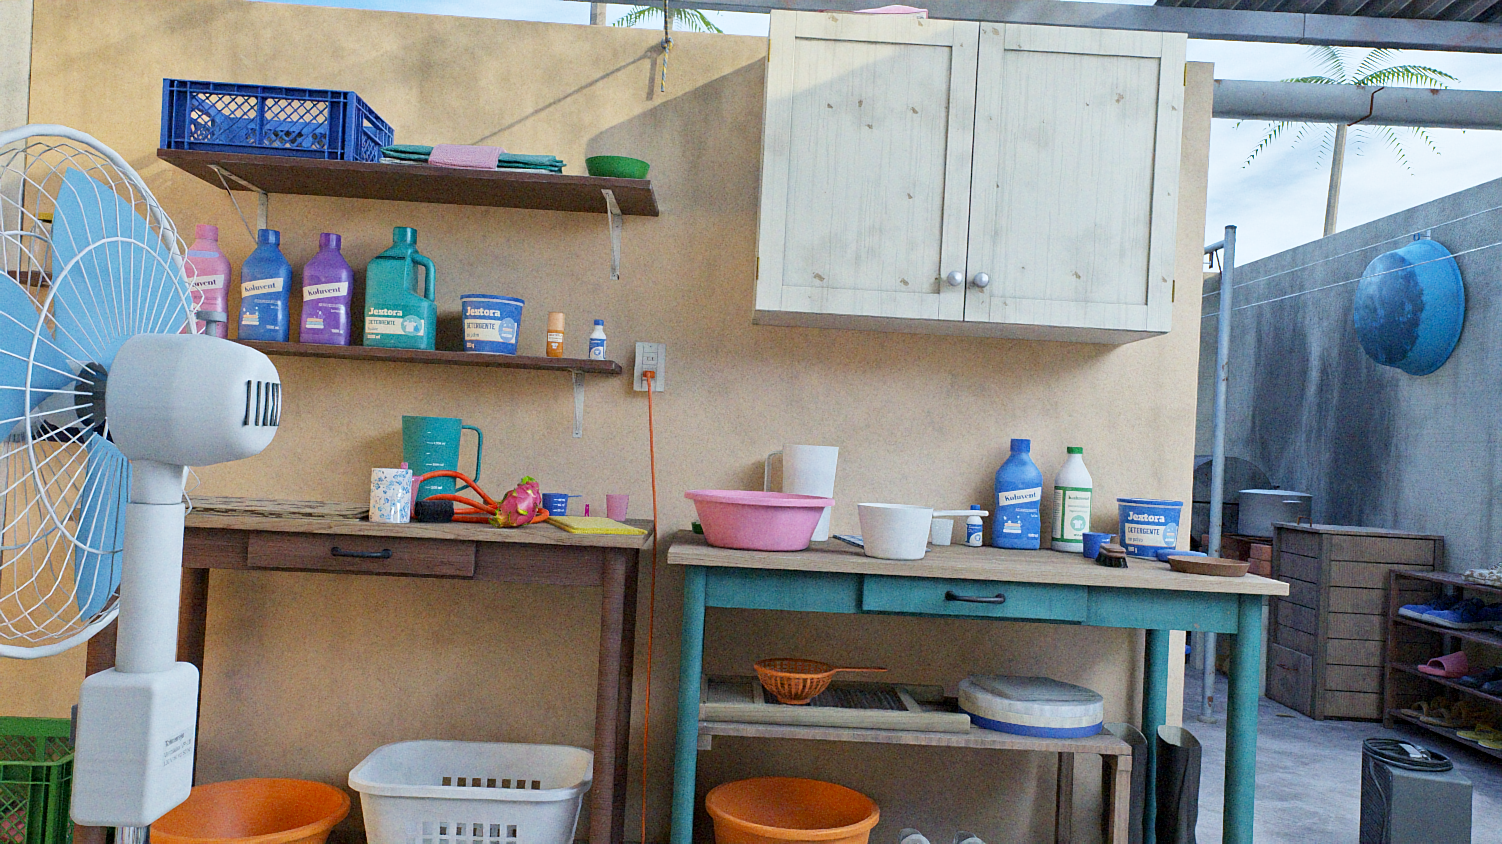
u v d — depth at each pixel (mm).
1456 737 4047
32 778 2348
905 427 2786
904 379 2787
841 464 2781
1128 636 2795
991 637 2786
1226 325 4401
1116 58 2512
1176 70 2507
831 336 2783
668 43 2780
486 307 2588
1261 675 4956
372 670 2744
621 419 2767
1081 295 2504
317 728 2739
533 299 2764
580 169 2771
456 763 2629
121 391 875
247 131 2724
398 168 2450
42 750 2679
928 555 2413
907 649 2780
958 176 2492
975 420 2791
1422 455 4773
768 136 2481
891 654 2779
